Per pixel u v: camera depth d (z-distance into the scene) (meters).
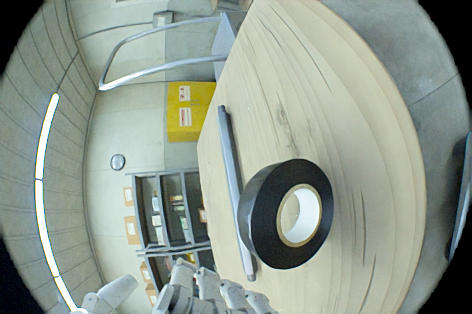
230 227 0.335
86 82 1.843
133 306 1.471
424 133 0.267
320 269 0.094
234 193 0.235
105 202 2.000
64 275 0.584
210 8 1.551
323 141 0.099
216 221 0.477
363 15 0.358
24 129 0.433
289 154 0.138
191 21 0.486
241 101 0.227
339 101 0.081
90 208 1.843
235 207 0.230
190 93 2.596
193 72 2.964
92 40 1.243
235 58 0.231
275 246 0.070
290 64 0.118
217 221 0.462
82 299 0.620
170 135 2.414
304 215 0.096
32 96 0.476
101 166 2.131
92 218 1.807
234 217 0.231
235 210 0.229
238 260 0.301
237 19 0.517
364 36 0.442
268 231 0.070
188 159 2.731
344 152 0.083
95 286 1.142
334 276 0.078
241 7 1.442
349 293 0.057
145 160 2.465
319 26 0.075
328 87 0.087
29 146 0.556
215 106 0.372
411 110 0.325
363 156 0.069
